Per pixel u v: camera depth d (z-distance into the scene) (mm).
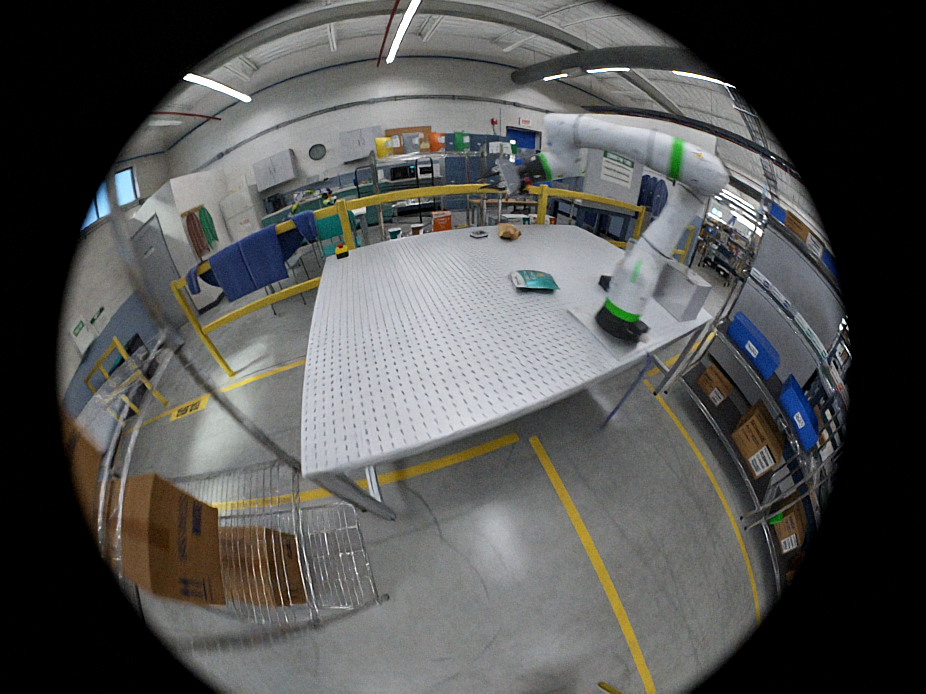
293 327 2001
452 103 2986
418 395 562
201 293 2427
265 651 362
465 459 1172
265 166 2540
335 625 591
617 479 1021
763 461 540
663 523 799
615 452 1124
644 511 873
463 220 4079
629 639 426
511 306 792
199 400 1423
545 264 1035
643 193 2432
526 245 1207
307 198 3612
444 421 515
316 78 1685
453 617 666
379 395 565
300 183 3325
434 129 3394
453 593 744
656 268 550
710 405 1013
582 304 806
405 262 1070
